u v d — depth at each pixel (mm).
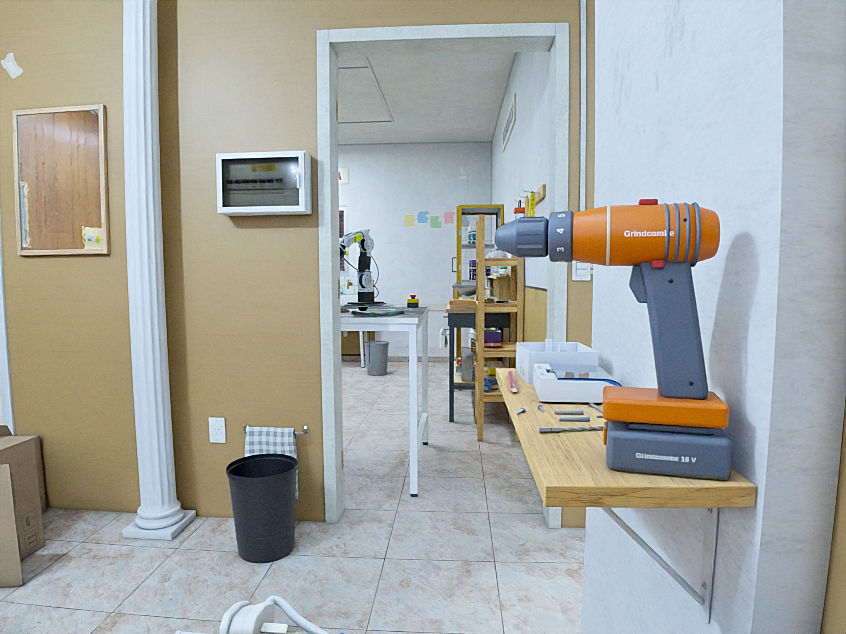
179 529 2242
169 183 2281
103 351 2368
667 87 687
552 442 614
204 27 2213
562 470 525
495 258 3437
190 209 2285
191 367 2346
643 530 777
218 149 2255
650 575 743
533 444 607
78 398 2396
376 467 3053
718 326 557
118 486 2421
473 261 5030
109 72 2256
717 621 543
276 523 2014
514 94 3871
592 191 2172
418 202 6575
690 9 609
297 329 2300
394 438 3599
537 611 1714
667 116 690
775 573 471
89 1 2234
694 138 611
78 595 1768
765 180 466
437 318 6684
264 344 2316
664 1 687
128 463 2407
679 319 505
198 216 2286
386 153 6548
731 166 527
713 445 486
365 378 5689
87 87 2268
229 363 2333
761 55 465
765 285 469
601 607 992
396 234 6626
